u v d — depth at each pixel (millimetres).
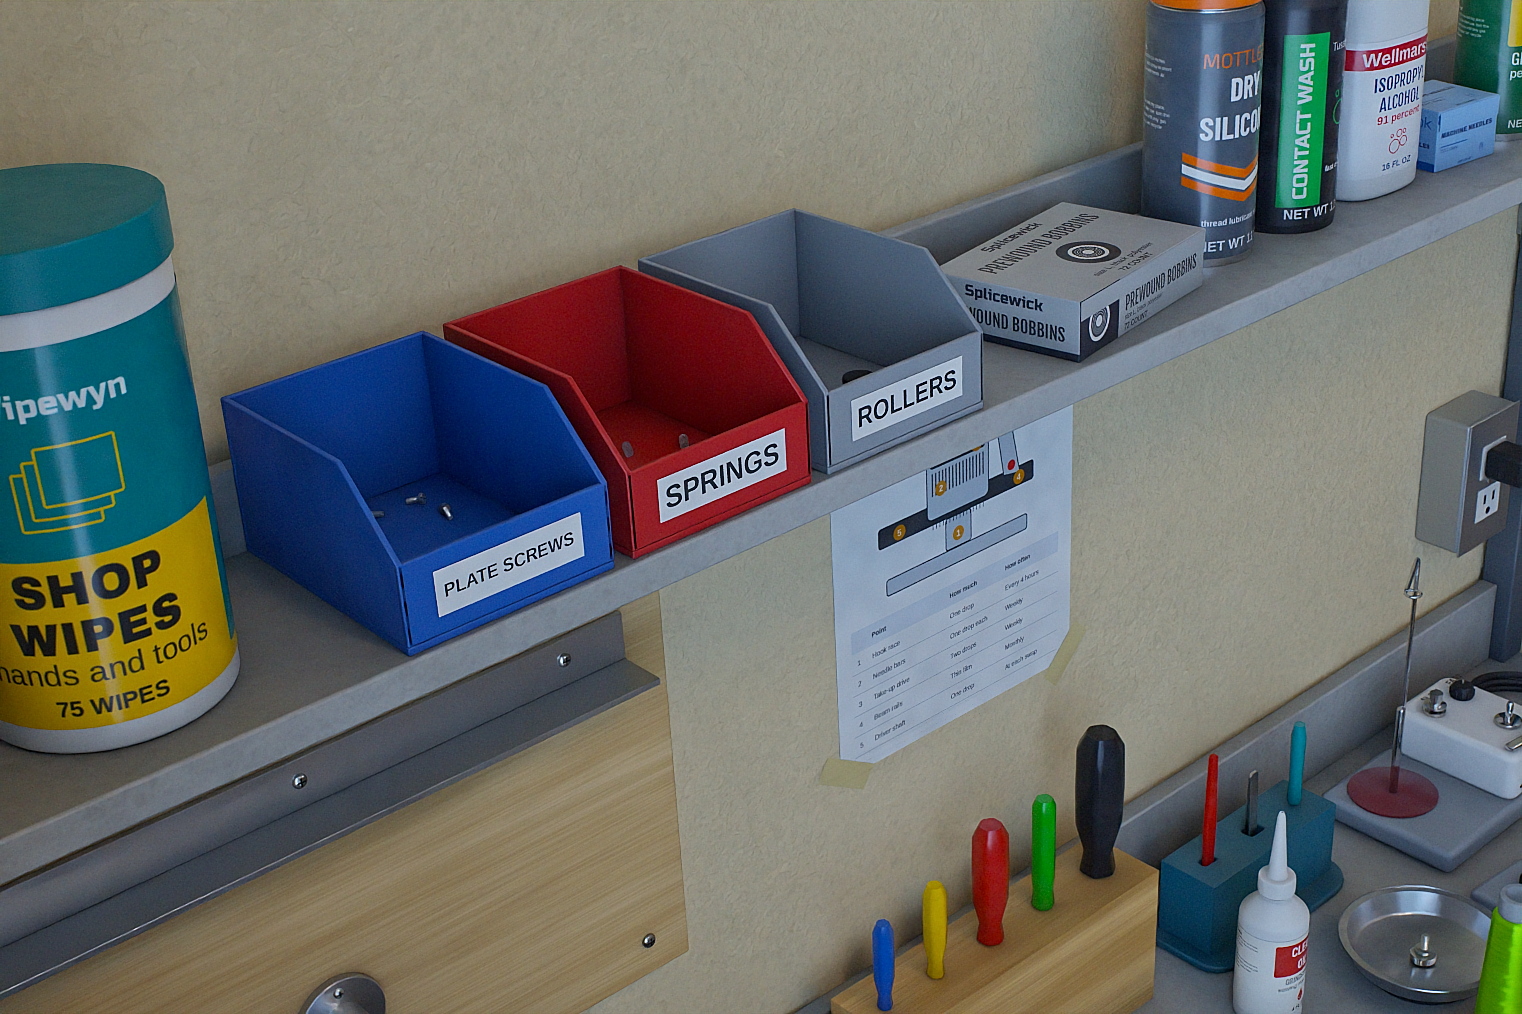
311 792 1019
